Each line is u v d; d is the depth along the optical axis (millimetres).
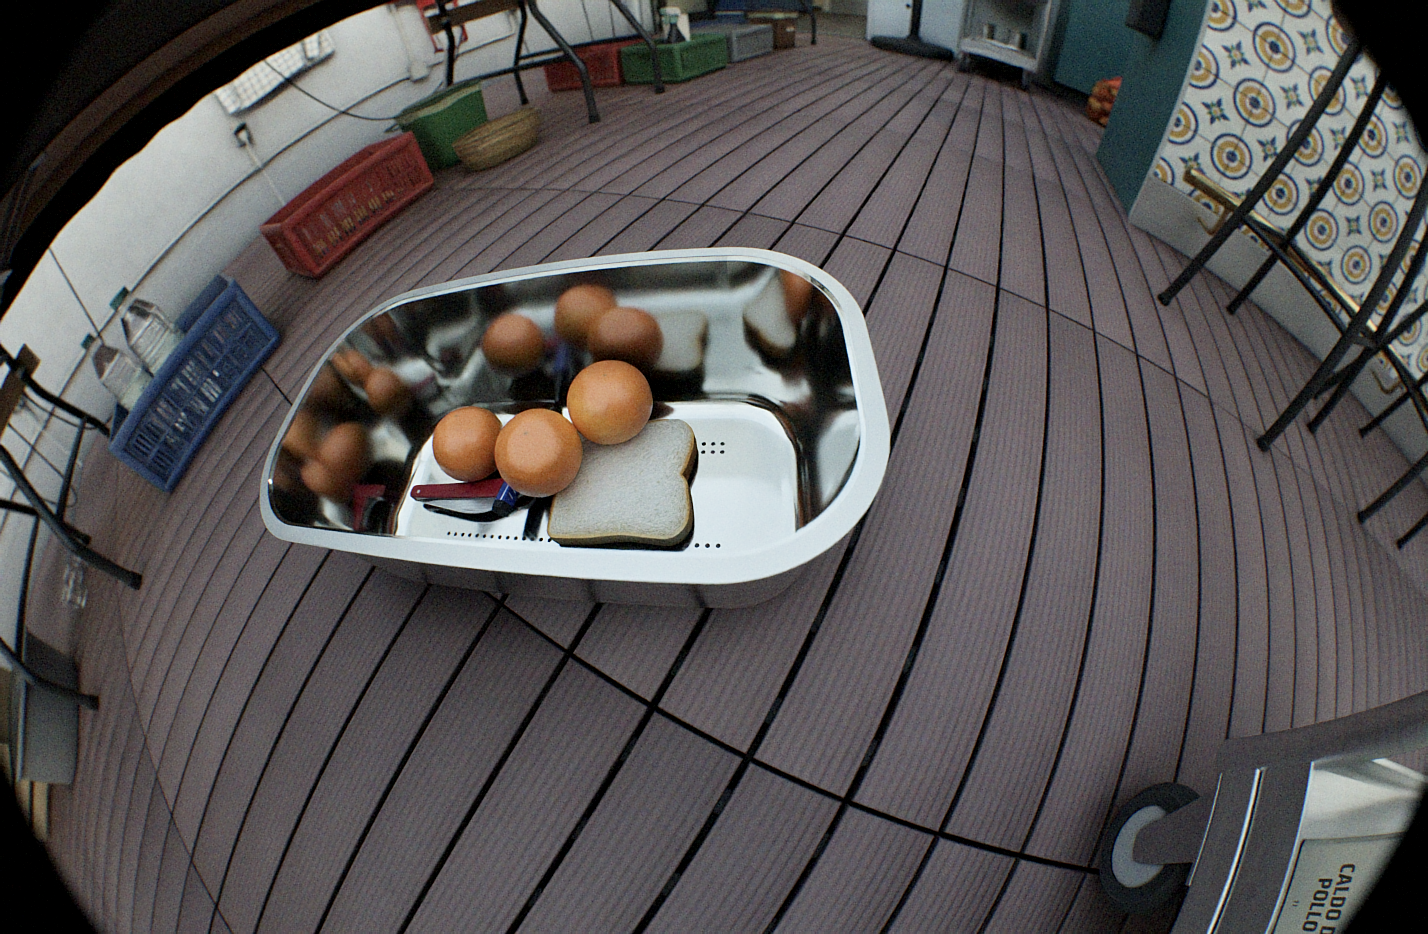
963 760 242
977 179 675
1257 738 93
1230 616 246
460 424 336
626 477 354
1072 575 299
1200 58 260
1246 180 360
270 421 476
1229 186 401
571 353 358
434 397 391
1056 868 183
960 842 214
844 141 764
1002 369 415
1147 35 407
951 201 615
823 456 296
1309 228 291
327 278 695
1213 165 400
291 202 686
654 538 327
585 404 322
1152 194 547
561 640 308
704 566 175
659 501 341
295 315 638
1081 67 1164
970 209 602
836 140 767
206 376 452
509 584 272
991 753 241
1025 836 203
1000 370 414
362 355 310
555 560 179
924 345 474
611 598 284
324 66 1023
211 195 892
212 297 533
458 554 183
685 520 332
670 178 687
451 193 809
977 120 930
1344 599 194
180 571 348
